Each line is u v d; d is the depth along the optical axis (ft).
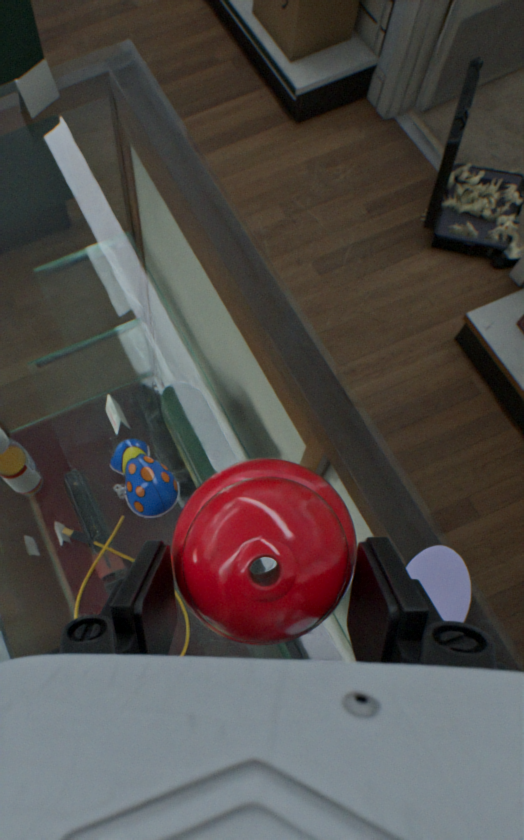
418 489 4.913
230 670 0.194
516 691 0.170
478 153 6.024
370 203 5.913
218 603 0.351
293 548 0.323
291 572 0.323
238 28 6.649
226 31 6.870
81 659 0.212
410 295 5.534
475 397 5.150
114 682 0.195
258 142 6.280
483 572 4.656
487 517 4.797
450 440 5.037
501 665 0.274
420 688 0.175
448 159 4.833
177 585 0.451
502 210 5.492
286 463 0.409
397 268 5.640
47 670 0.207
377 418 5.148
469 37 5.635
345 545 0.351
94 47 6.938
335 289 5.611
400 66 5.746
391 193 5.936
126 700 0.184
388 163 6.064
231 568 0.333
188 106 6.522
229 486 0.366
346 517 0.404
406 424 5.111
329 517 0.341
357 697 0.169
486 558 4.689
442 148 6.078
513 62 6.192
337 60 6.026
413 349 5.344
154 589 0.372
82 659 0.212
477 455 4.974
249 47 6.594
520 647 4.455
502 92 6.269
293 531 0.323
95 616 0.332
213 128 6.391
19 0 4.149
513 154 5.988
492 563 4.673
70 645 0.303
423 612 0.288
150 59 6.806
